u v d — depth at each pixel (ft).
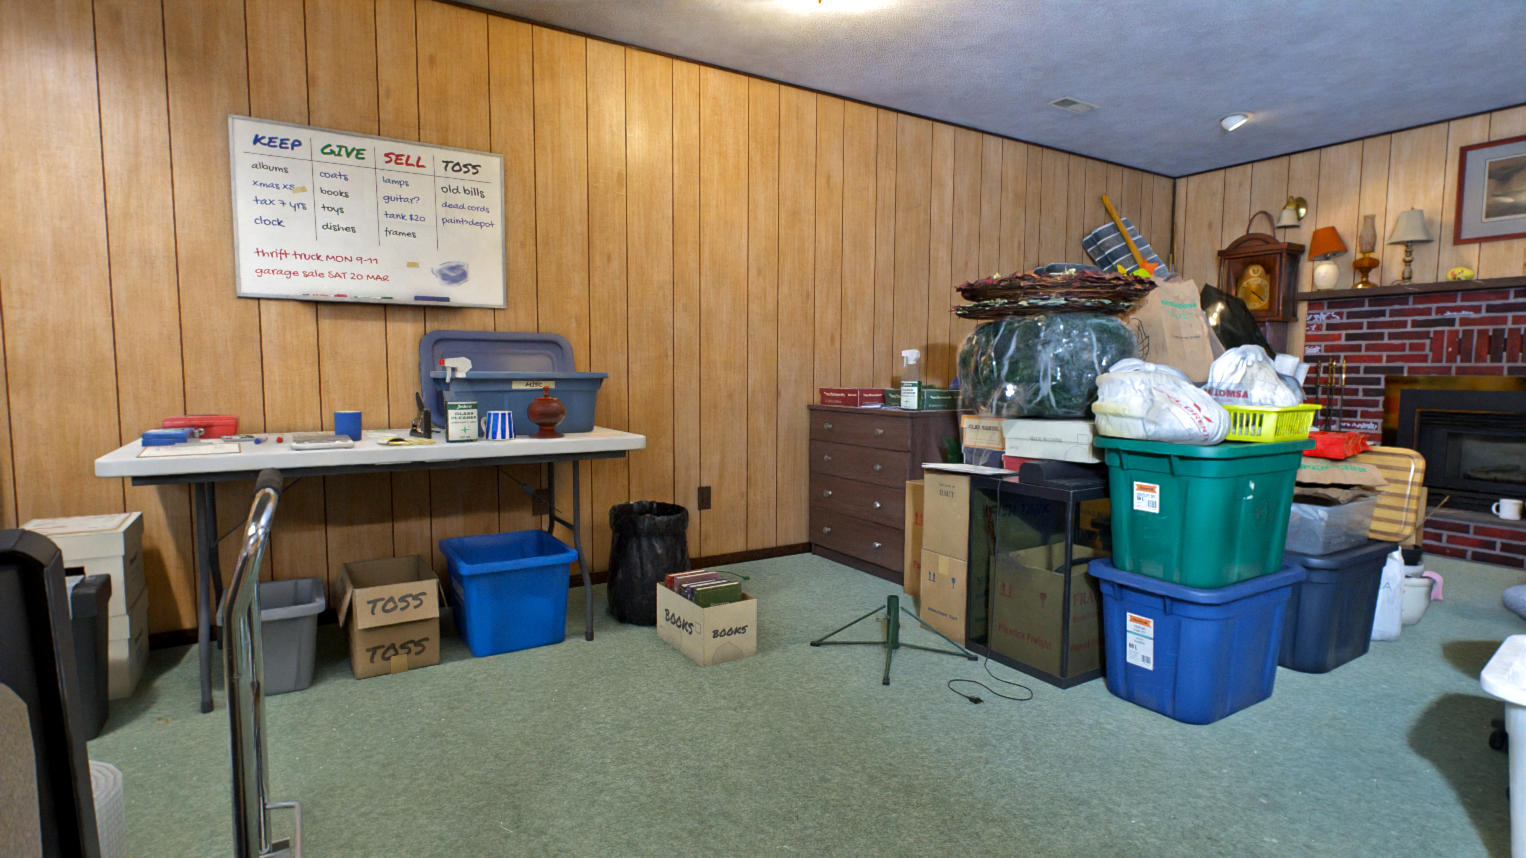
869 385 13.962
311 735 6.688
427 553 10.166
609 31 10.692
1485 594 11.183
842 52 11.351
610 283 11.229
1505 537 12.682
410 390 9.913
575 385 9.234
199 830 5.311
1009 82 12.491
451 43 9.871
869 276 13.778
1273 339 16.213
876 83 12.570
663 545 9.440
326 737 6.654
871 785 5.939
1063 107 13.619
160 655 8.512
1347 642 8.382
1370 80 12.309
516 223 10.463
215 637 8.969
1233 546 6.948
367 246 9.505
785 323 12.898
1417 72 11.970
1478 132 13.804
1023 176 15.716
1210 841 5.257
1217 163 17.261
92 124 8.096
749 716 7.107
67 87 7.972
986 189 15.180
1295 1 9.705
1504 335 13.357
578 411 9.320
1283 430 7.288
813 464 13.086
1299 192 16.267
